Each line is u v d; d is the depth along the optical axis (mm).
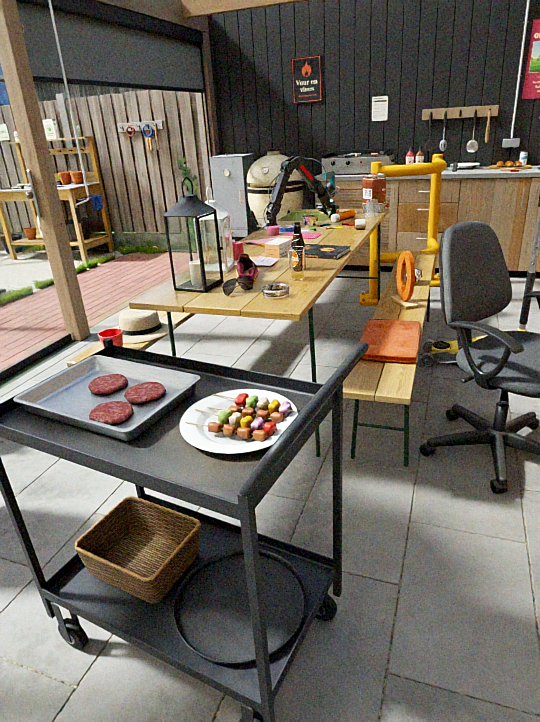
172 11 4345
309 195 5334
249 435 1020
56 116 5994
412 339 2108
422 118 4651
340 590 1437
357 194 4605
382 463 2173
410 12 4347
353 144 4970
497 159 4604
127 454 1026
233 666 1178
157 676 1374
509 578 1596
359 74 4688
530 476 2036
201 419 1112
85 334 3712
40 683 1372
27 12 3005
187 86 4795
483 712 1239
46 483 2181
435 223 4198
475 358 1903
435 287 4338
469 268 2016
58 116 5992
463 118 4591
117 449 1044
